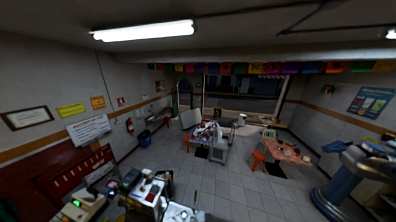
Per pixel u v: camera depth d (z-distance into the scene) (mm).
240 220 1647
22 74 1225
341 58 1289
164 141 3525
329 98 2824
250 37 1167
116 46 1679
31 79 1287
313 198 1888
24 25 963
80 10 712
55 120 1514
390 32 871
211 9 675
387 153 1326
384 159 1245
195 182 2212
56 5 663
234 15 739
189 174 2385
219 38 1218
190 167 2564
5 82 1133
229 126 3144
